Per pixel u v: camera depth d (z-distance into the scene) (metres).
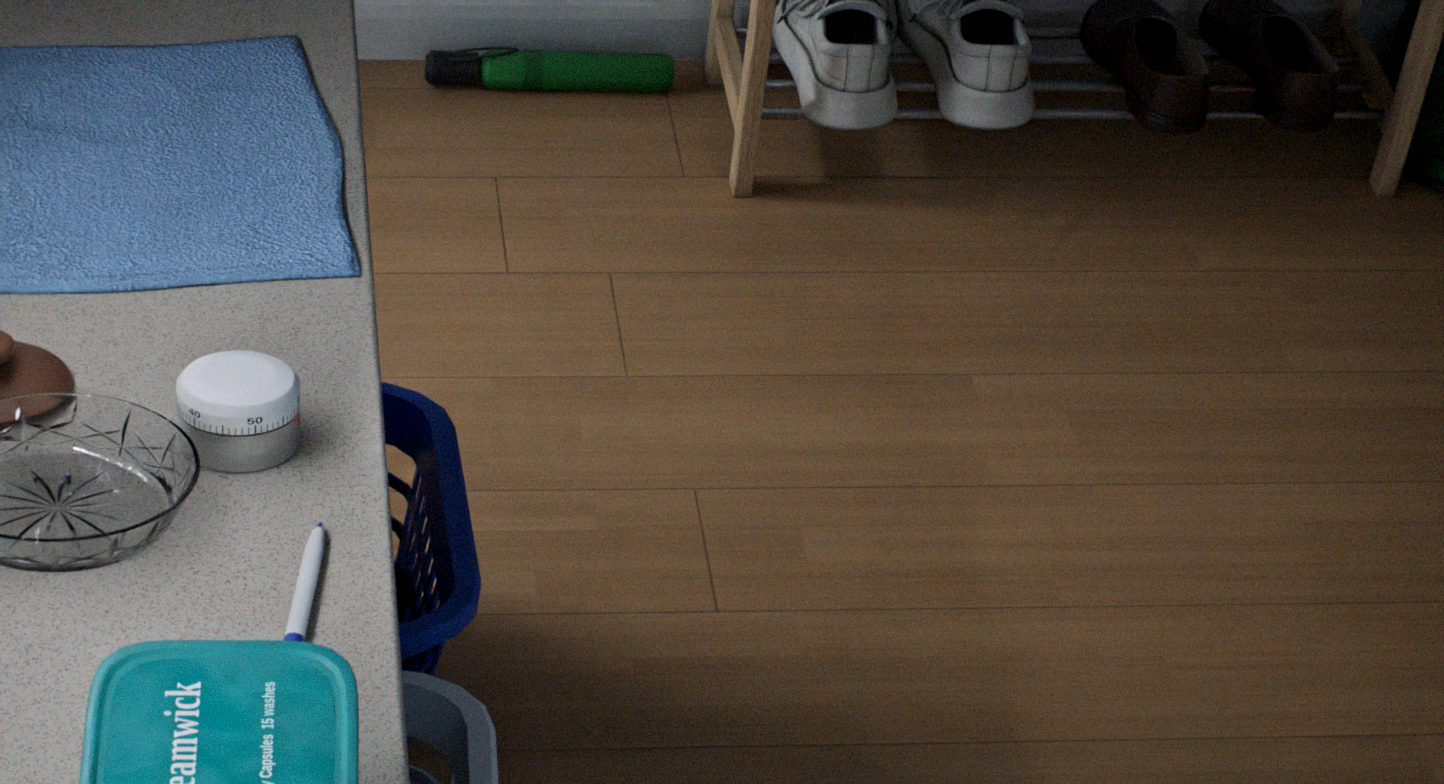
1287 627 3.180
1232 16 3.830
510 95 3.850
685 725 3.022
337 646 1.850
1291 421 3.440
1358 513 3.325
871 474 3.329
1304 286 3.636
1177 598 3.204
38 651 1.833
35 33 2.342
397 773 1.773
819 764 2.991
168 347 2.060
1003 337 3.528
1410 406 3.473
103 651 1.836
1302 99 3.677
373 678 1.831
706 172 3.746
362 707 1.812
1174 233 3.704
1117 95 3.929
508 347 3.462
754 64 3.581
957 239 3.669
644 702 3.043
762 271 3.598
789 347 3.491
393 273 3.555
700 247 3.628
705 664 3.089
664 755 2.989
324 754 1.648
